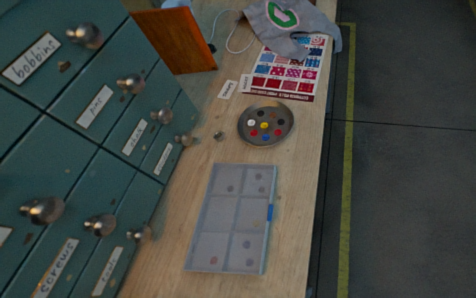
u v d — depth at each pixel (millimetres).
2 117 264
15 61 270
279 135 611
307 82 710
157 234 494
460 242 1271
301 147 593
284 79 719
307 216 504
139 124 448
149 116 473
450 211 1357
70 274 349
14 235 282
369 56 2068
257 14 819
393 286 1175
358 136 1640
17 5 269
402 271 1208
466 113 1717
